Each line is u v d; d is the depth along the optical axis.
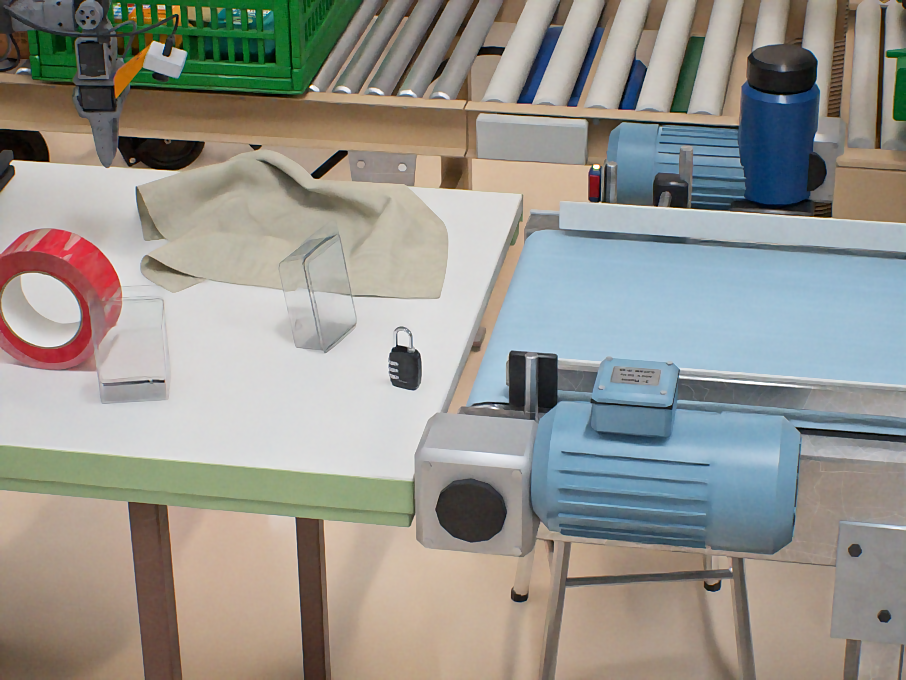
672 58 3.213
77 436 1.933
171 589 2.006
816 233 2.178
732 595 2.884
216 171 2.337
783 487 1.757
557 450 1.789
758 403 1.896
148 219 2.327
